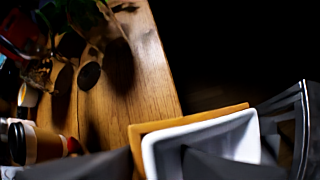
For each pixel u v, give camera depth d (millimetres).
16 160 77
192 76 959
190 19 1131
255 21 973
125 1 266
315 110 124
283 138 639
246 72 867
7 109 291
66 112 204
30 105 222
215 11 1106
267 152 475
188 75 968
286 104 220
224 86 882
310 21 266
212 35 1026
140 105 176
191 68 979
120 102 184
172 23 1158
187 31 1092
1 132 115
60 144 162
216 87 894
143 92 180
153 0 1352
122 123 174
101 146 171
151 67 189
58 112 210
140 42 208
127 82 191
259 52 881
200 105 885
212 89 897
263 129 599
